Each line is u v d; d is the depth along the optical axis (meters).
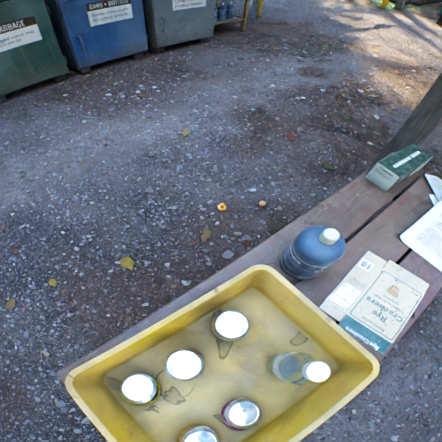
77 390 0.404
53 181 1.378
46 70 1.804
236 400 0.479
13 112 1.734
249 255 0.695
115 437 0.362
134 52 2.130
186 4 1.997
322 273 0.675
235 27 2.841
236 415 0.450
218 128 1.677
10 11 1.313
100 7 1.637
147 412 0.473
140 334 0.465
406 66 2.551
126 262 1.138
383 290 0.650
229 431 0.459
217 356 0.548
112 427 0.383
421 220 0.772
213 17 2.260
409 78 2.358
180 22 2.124
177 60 2.237
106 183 1.384
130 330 0.574
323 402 0.436
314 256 0.532
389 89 2.164
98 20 1.716
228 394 0.503
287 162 1.533
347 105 1.932
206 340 0.566
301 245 0.547
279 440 0.384
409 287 0.657
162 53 2.319
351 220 0.774
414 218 0.790
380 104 1.985
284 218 1.313
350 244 0.727
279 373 0.440
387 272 0.680
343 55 2.544
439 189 0.869
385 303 0.631
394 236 0.749
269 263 0.685
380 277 0.671
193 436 0.418
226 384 0.515
